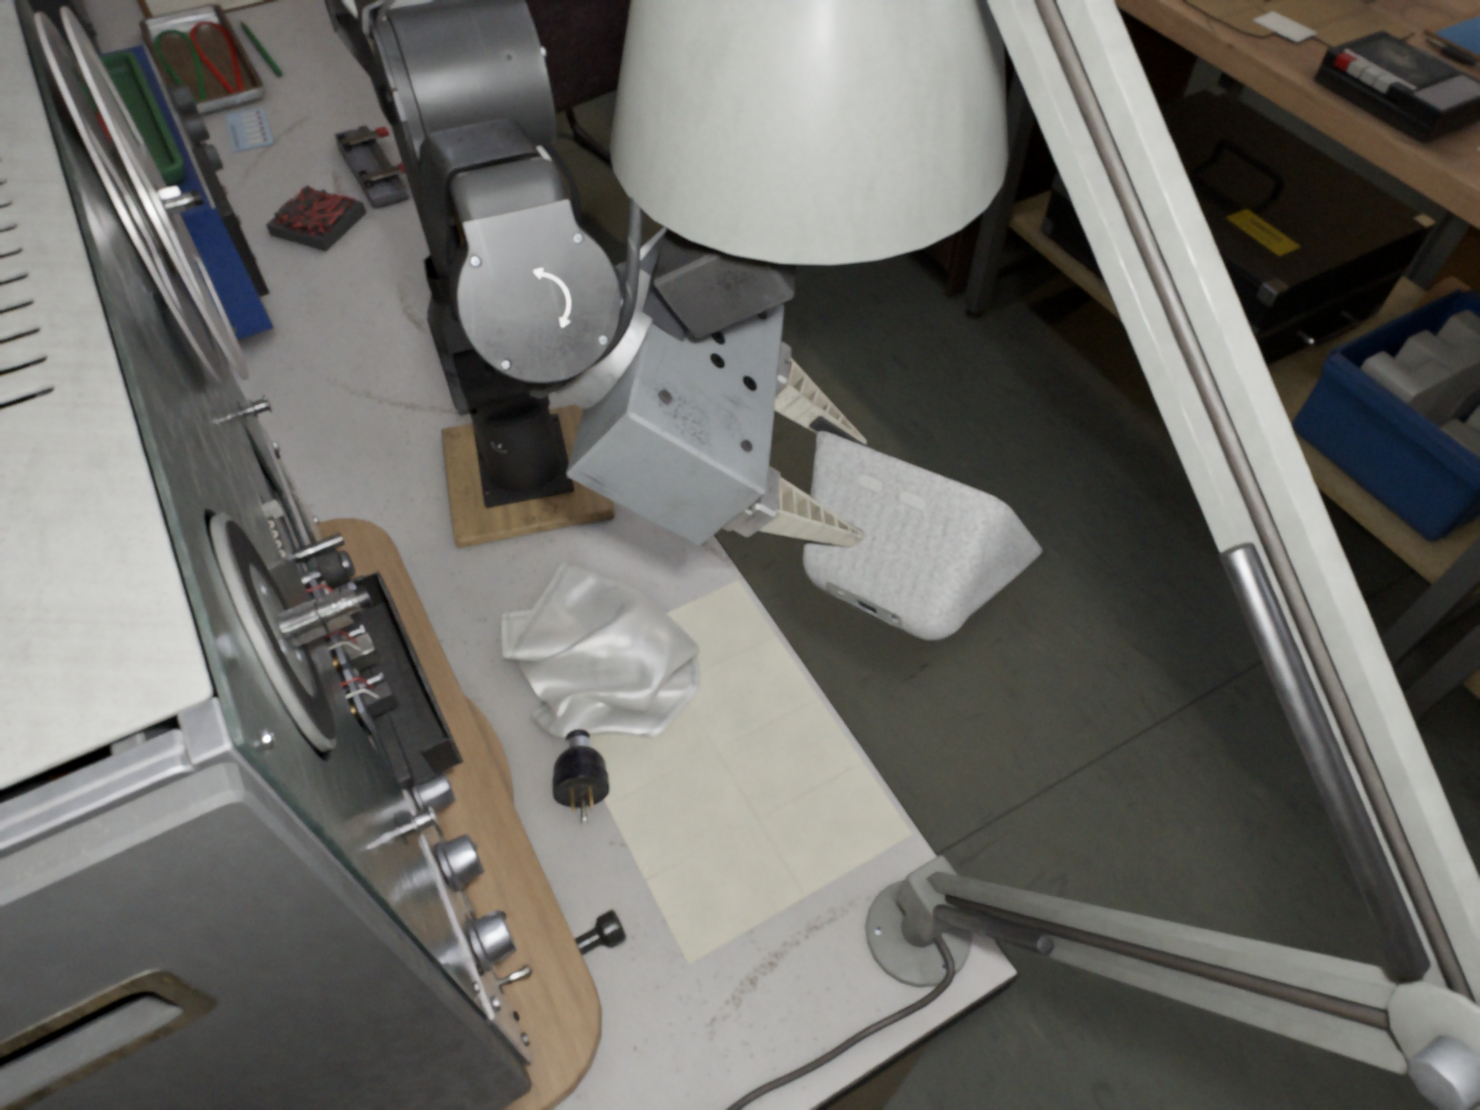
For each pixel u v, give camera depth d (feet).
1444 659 5.003
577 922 2.205
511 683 2.557
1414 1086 4.392
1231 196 5.761
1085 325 7.343
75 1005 0.869
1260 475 0.826
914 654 5.674
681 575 2.761
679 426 1.366
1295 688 0.839
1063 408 6.837
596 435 1.386
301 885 0.919
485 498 2.854
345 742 1.360
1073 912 1.457
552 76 6.250
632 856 2.293
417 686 1.922
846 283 7.605
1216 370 0.823
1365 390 5.033
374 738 1.816
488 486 2.881
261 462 2.065
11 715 0.811
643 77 1.098
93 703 0.818
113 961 0.853
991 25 1.067
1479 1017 0.836
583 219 8.053
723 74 1.019
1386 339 5.398
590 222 8.030
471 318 1.161
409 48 1.205
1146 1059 4.447
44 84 1.381
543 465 2.829
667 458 1.377
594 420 1.427
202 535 1.015
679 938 2.185
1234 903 4.858
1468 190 3.904
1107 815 5.117
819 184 1.064
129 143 1.493
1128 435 6.692
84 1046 0.961
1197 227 0.803
